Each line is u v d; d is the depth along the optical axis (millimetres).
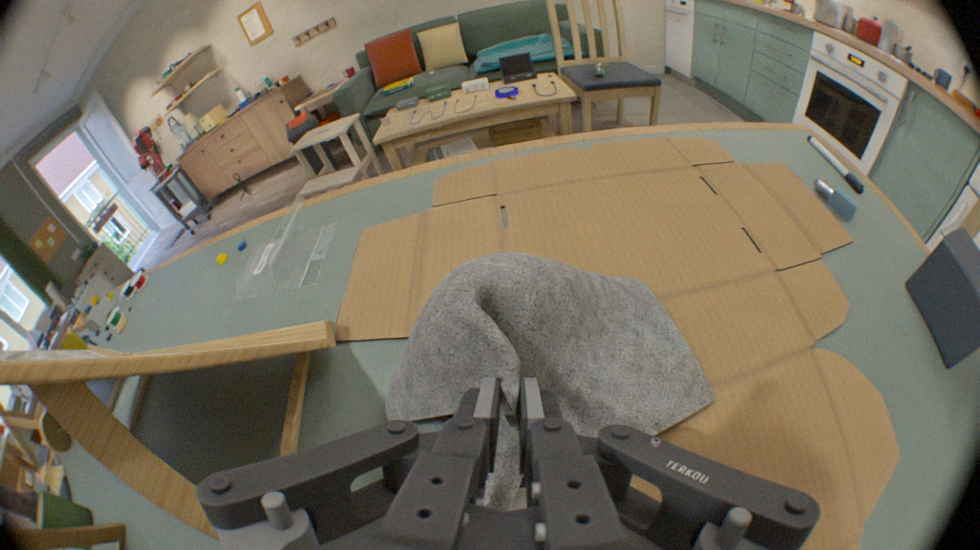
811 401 111
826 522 59
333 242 332
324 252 325
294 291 295
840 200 177
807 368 125
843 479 69
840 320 129
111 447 56
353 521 55
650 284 204
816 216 191
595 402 154
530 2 1754
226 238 440
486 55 1906
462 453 64
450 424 79
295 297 289
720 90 1625
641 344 173
